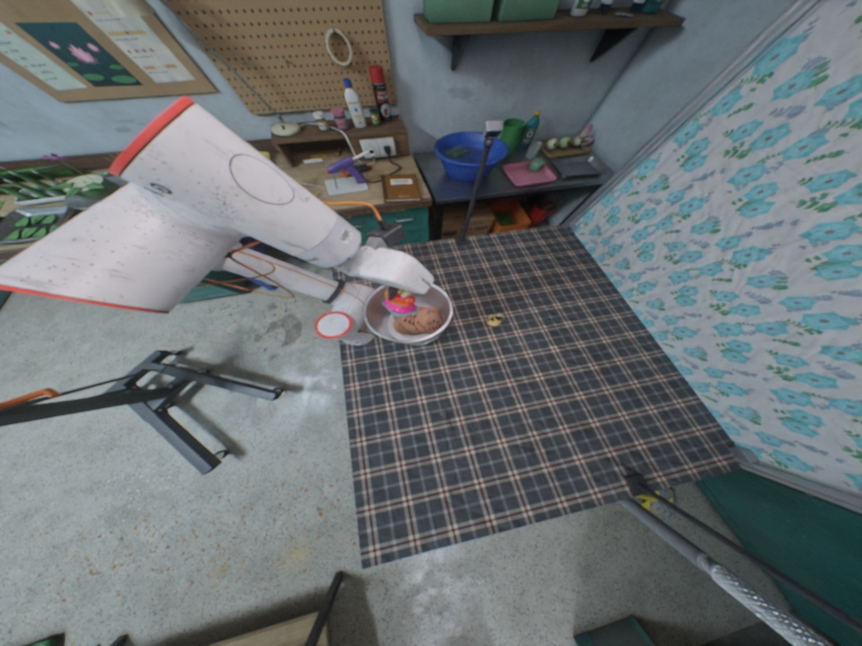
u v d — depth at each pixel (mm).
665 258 681
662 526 674
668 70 865
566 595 978
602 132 1173
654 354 757
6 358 1387
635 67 959
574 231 1001
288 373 1378
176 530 1048
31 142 845
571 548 1046
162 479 1133
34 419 790
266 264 476
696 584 1001
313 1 643
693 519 460
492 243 967
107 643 894
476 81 931
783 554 909
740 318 558
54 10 582
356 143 955
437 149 996
